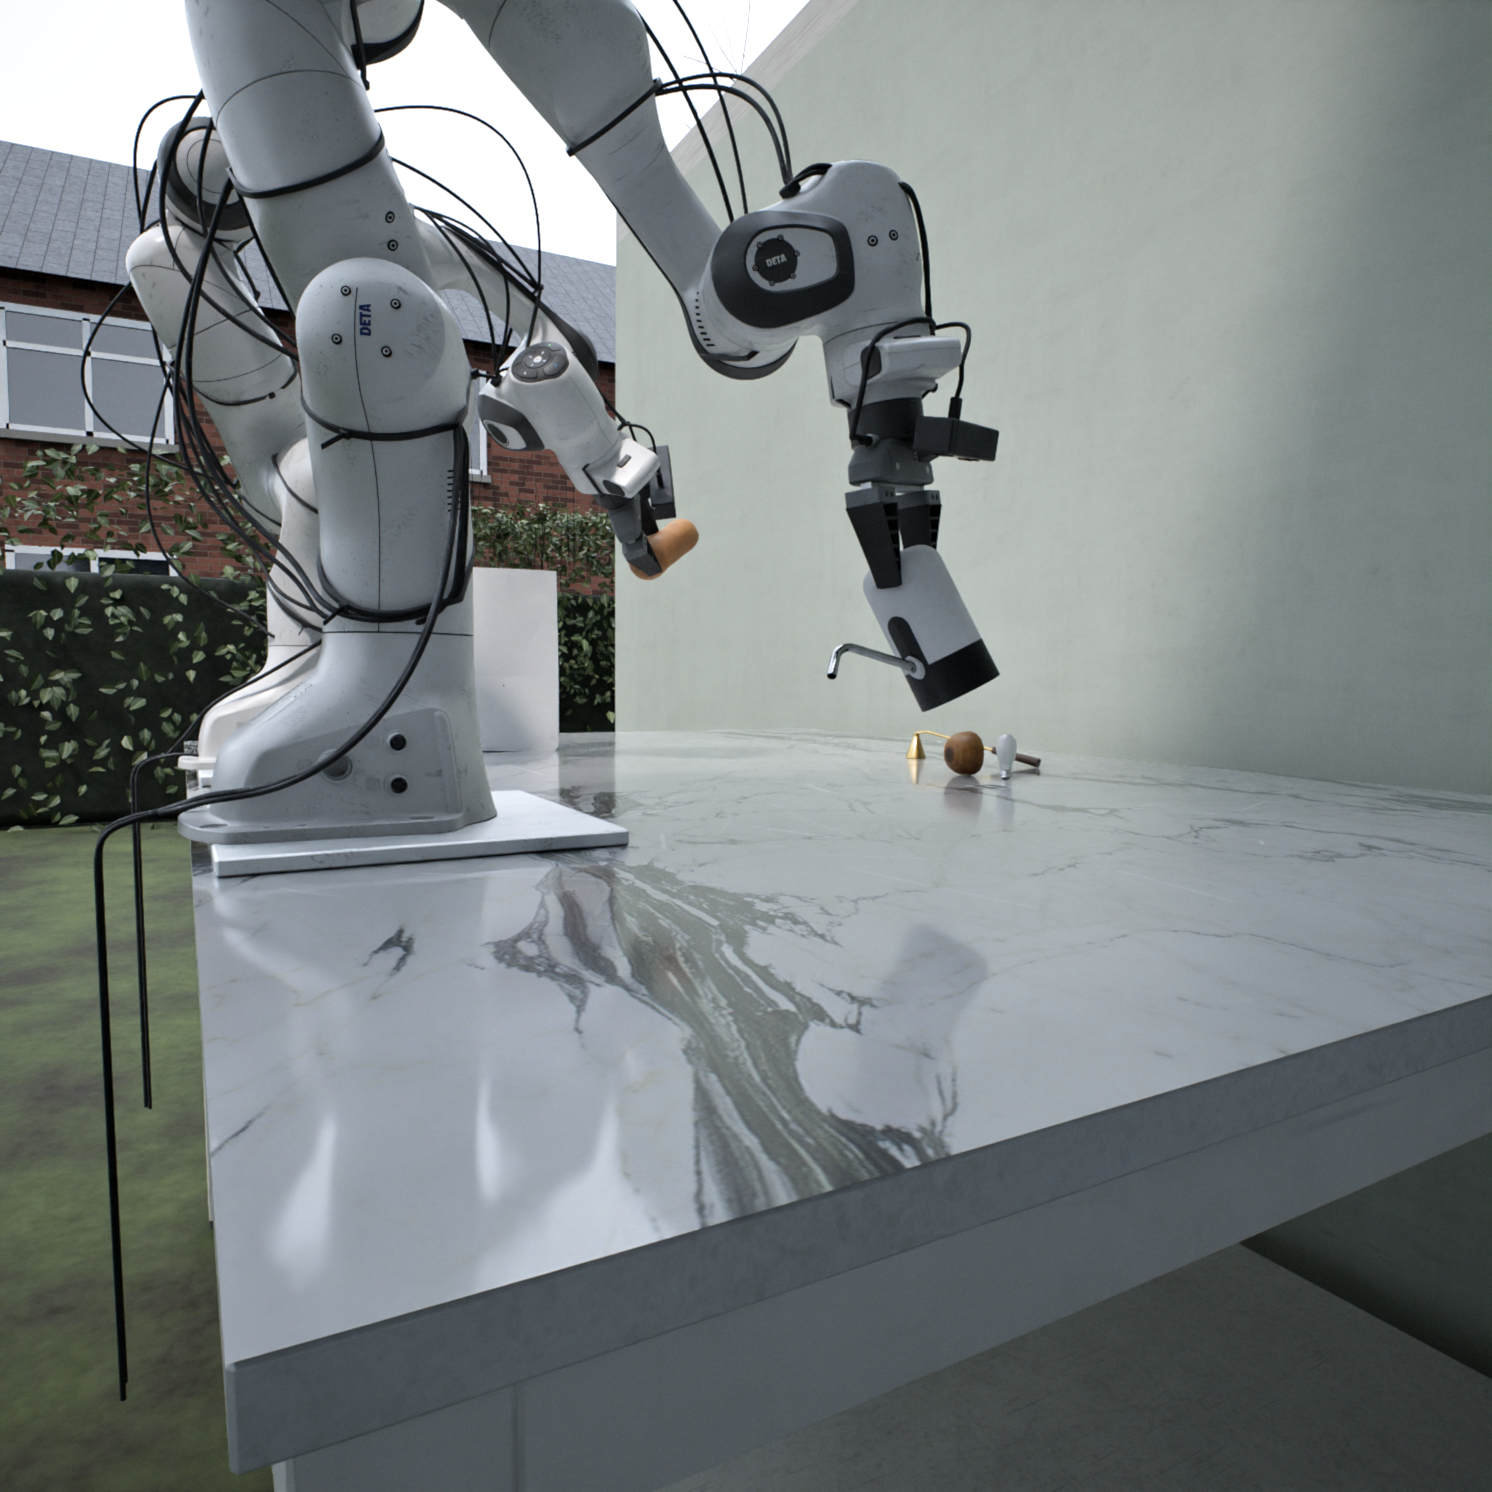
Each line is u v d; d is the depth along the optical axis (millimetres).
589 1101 296
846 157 2308
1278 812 944
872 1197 253
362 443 679
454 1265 213
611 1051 335
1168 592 1577
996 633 1921
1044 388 1794
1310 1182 366
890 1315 272
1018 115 1827
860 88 2252
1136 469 1623
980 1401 1030
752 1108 292
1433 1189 1254
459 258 1191
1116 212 1641
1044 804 988
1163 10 1548
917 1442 974
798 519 2540
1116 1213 314
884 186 780
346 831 679
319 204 693
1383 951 465
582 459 1251
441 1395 202
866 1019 369
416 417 675
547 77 742
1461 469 1203
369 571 712
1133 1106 299
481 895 565
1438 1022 384
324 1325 193
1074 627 1749
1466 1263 1221
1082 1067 325
